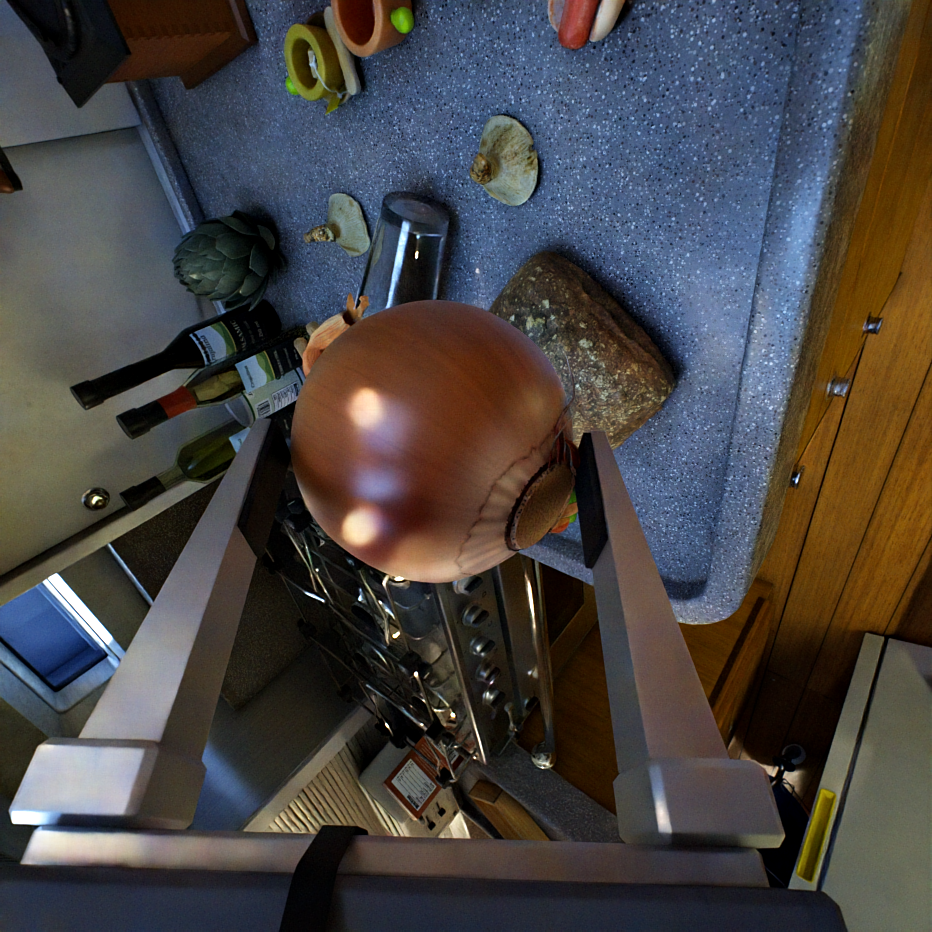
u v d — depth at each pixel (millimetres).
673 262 378
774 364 342
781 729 1892
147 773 84
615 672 109
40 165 656
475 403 116
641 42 321
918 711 1231
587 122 365
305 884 68
